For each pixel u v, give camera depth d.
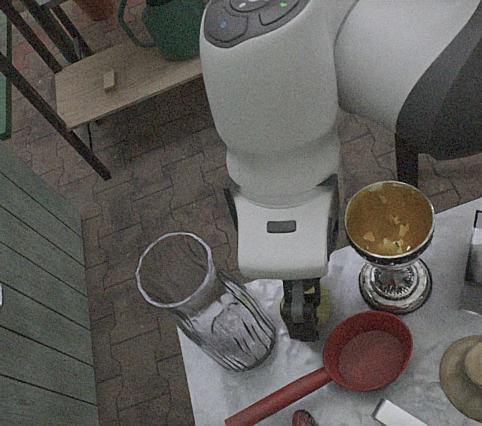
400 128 0.337
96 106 1.703
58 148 2.114
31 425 1.180
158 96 2.093
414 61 0.309
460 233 0.572
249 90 0.306
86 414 1.417
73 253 1.703
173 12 1.545
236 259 1.622
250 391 0.553
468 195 1.505
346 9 0.340
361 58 0.335
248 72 0.299
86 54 2.306
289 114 0.317
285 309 0.442
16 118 2.287
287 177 0.358
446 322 0.530
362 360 0.532
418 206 0.462
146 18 1.579
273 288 0.604
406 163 0.878
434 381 0.507
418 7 0.318
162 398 1.469
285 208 0.375
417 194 0.449
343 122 1.763
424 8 0.316
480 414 0.474
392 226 0.500
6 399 1.132
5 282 1.287
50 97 2.292
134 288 1.677
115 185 1.923
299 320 0.447
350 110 0.379
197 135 1.927
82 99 1.742
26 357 1.257
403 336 0.509
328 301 0.545
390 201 0.479
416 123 0.318
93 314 1.673
